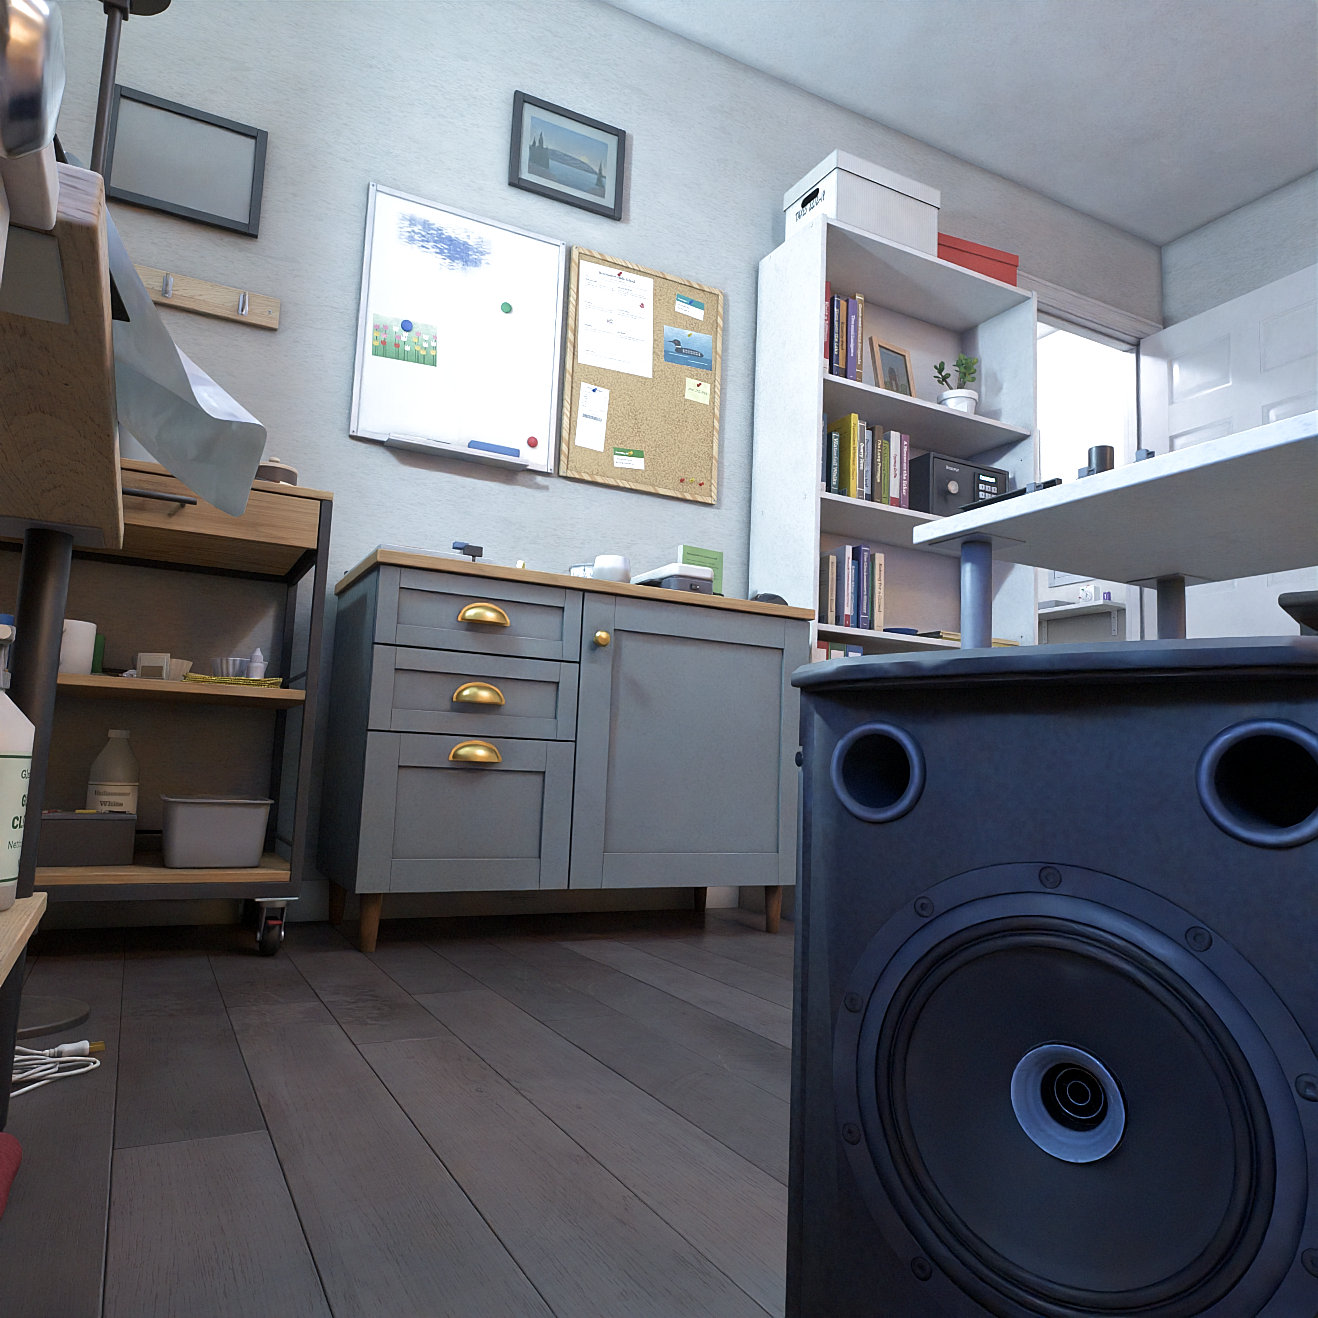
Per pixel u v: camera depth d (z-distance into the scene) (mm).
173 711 2058
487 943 1953
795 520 2577
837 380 2586
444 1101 1024
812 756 528
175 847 1703
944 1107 472
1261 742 432
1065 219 3551
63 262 427
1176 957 411
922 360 3126
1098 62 2856
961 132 3186
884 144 3159
